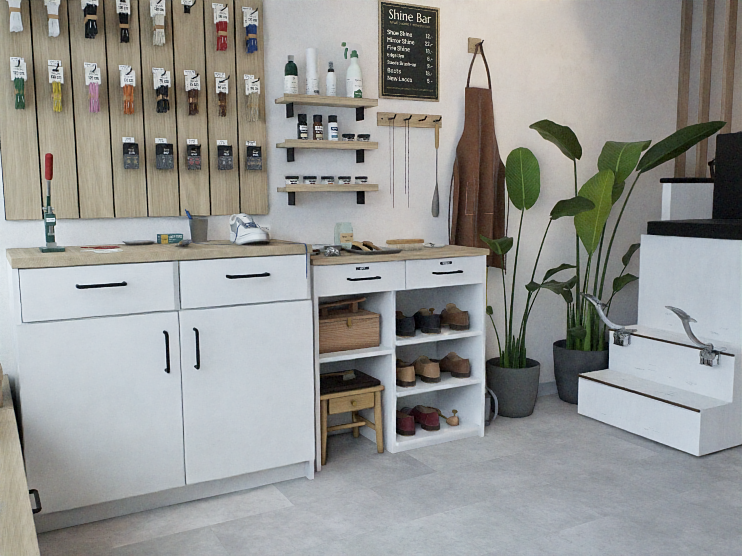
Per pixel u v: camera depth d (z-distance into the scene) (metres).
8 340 2.550
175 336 2.396
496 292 3.601
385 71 3.150
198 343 2.395
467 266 3.047
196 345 2.394
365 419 3.085
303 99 2.879
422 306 3.381
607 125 3.851
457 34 3.330
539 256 3.714
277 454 2.623
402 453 2.985
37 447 2.223
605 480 2.691
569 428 3.282
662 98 4.034
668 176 4.124
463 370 3.143
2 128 2.454
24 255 2.218
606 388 3.295
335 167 3.099
